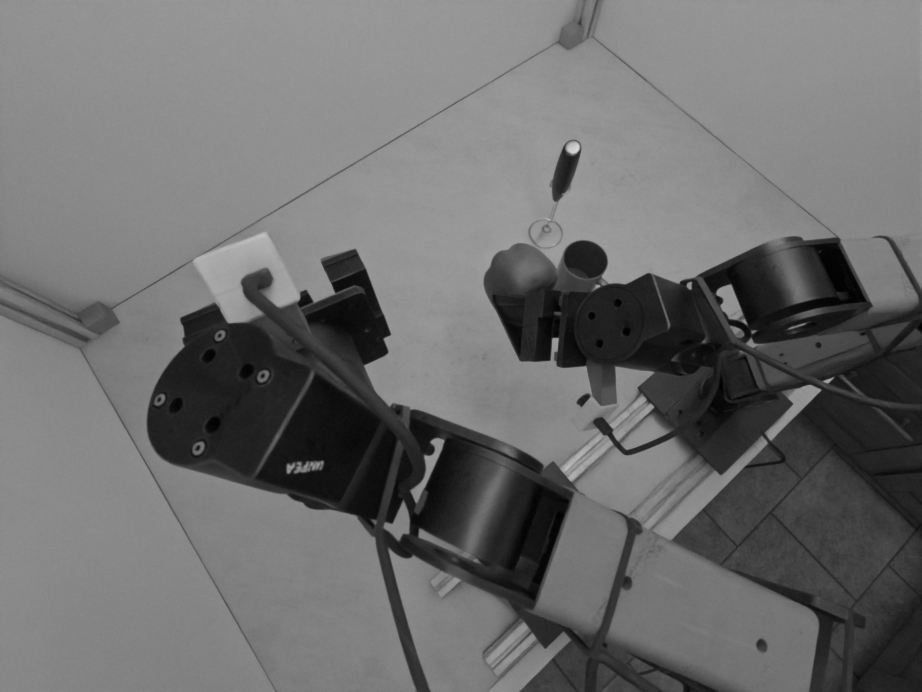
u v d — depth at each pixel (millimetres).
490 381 799
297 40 679
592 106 1011
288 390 160
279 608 678
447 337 825
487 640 670
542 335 425
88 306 797
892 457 1293
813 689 253
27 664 377
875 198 817
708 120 978
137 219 732
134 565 564
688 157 969
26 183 594
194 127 679
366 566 699
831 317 303
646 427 777
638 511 705
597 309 330
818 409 1404
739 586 240
